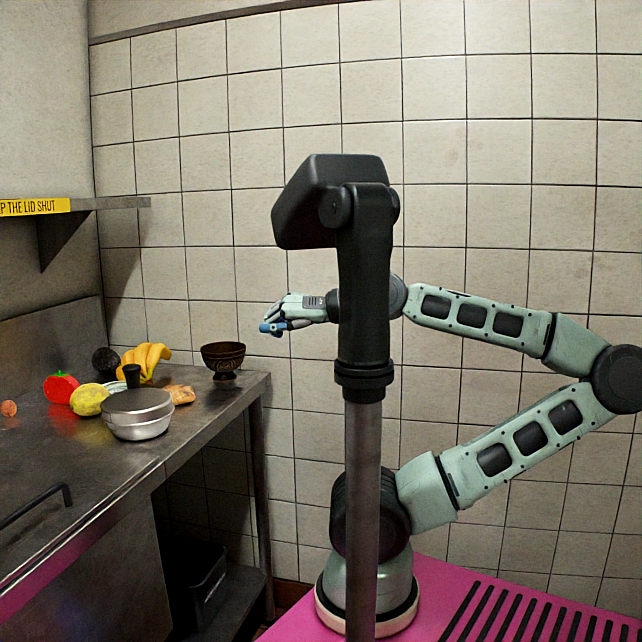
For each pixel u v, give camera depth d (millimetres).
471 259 1262
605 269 1172
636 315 1172
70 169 1419
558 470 1307
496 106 1166
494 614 840
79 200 1145
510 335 831
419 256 1297
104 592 796
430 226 1273
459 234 1257
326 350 1423
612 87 1078
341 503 802
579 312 1211
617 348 758
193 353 1546
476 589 909
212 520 1669
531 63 1123
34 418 1105
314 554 1583
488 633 799
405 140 1245
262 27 1280
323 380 1444
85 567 753
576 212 1165
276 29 1271
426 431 1390
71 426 1067
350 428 449
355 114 1265
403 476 842
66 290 1438
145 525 917
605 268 1172
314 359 1442
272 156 1349
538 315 809
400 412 1404
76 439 1005
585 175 1141
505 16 1112
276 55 1287
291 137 1323
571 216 1171
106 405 998
